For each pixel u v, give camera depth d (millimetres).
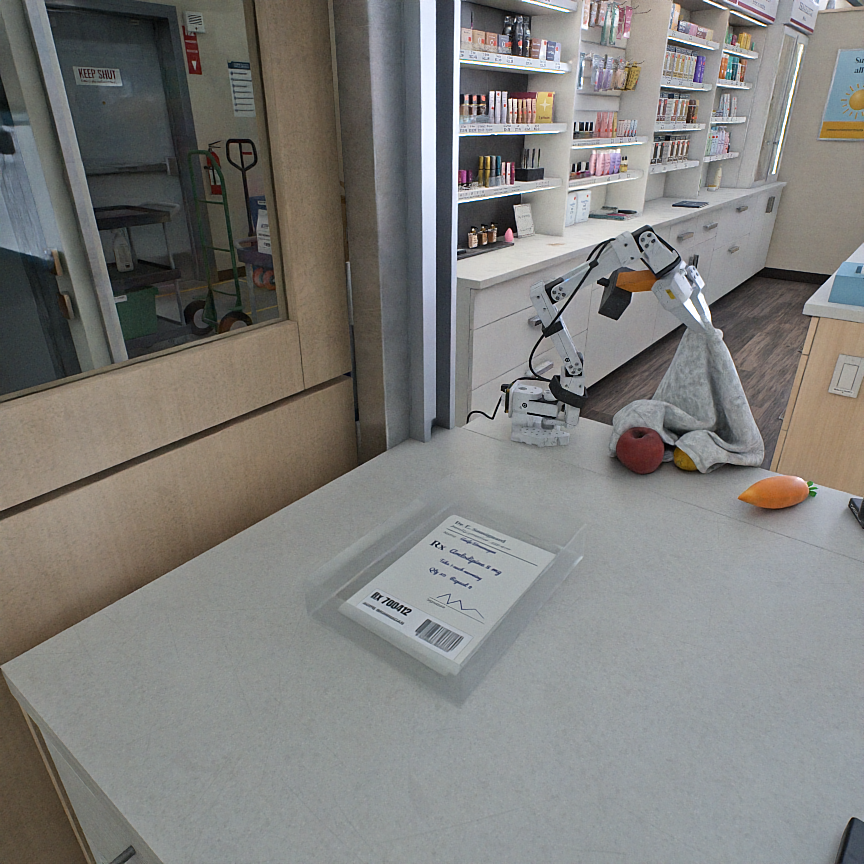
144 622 638
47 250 1441
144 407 703
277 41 707
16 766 701
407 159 819
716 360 898
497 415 1084
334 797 473
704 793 475
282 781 485
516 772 491
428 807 466
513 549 729
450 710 543
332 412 947
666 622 637
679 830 451
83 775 509
